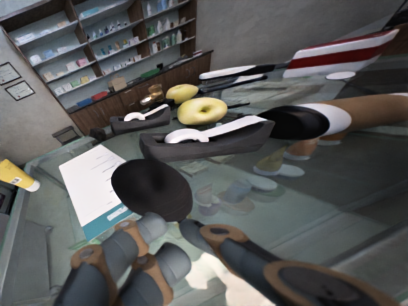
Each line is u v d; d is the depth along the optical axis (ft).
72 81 5.614
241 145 0.546
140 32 4.934
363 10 2.793
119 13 4.768
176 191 0.366
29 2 4.031
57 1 3.761
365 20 2.839
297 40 3.647
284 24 3.646
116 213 0.563
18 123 6.020
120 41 5.282
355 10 2.852
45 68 5.069
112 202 0.616
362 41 0.695
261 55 4.356
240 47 4.626
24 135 6.434
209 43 5.248
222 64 5.357
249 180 1.399
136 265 0.191
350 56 0.744
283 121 0.522
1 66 4.686
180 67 5.292
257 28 4.060
